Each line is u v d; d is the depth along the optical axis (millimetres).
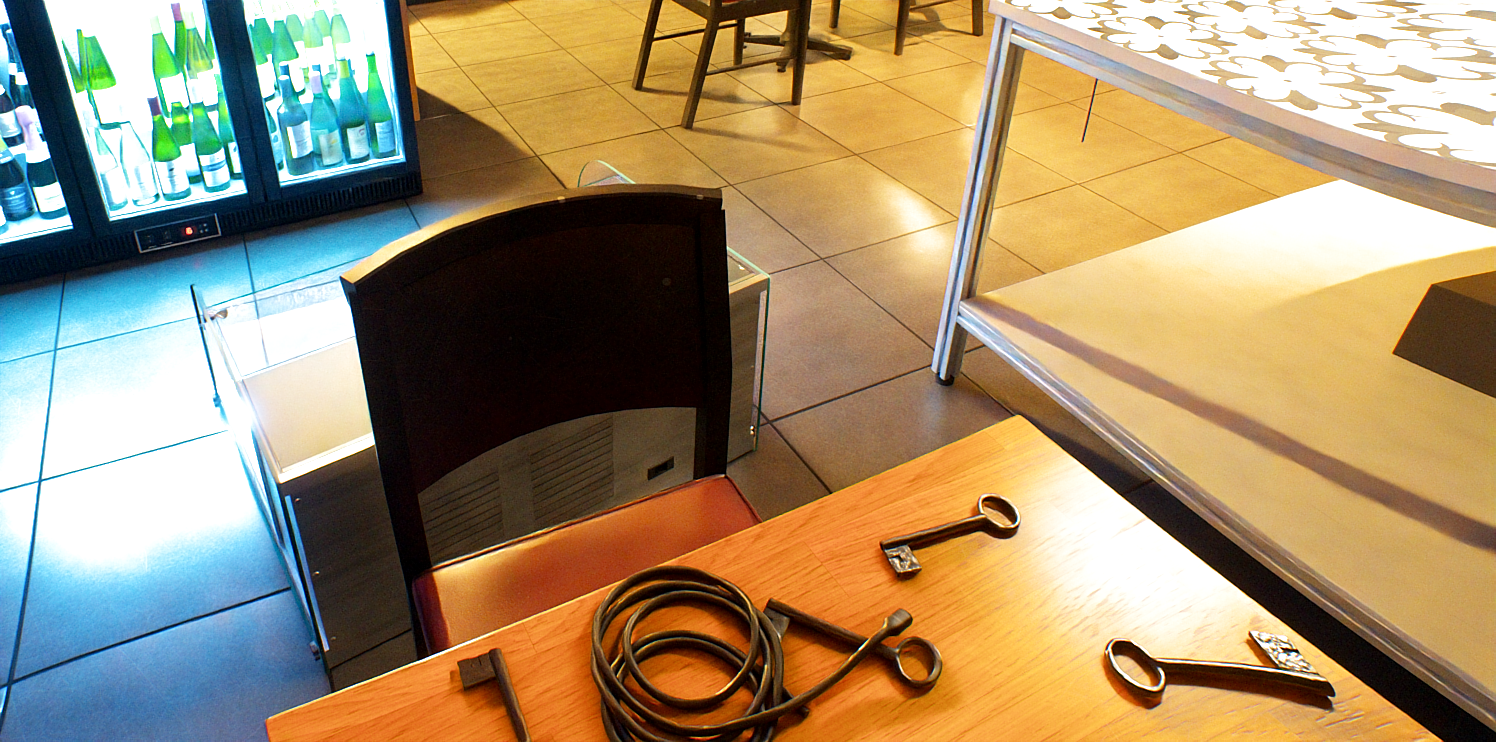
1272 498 1396
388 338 976
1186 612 672
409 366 1020
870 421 1905
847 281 2355
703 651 661
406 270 987
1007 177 2821
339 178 2666
